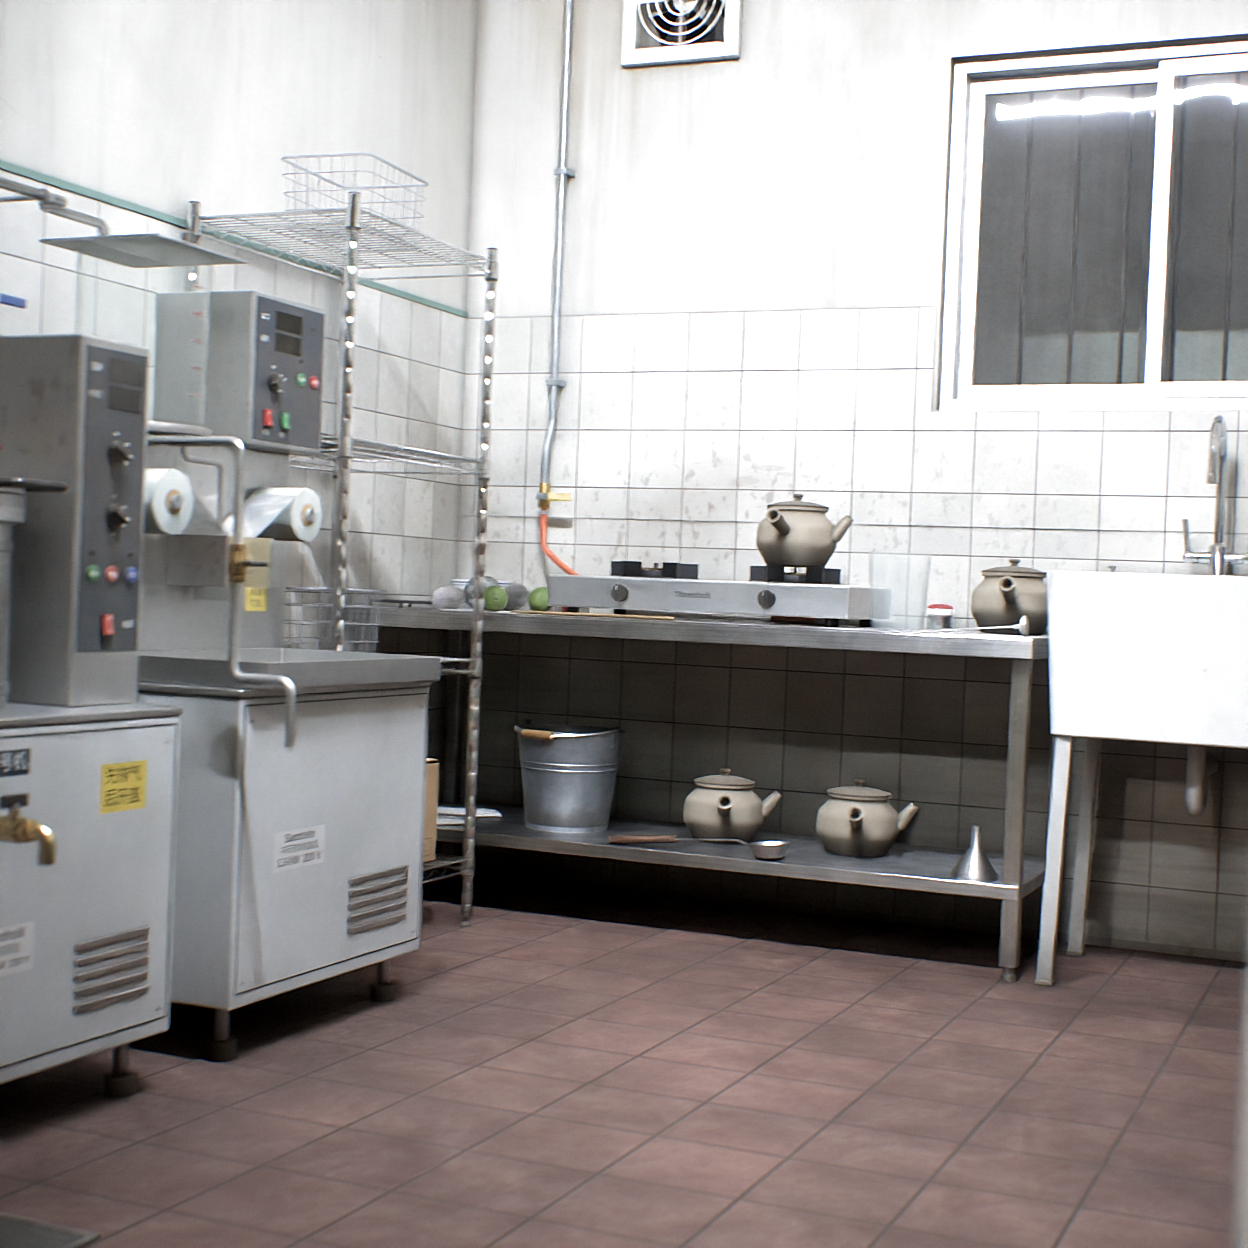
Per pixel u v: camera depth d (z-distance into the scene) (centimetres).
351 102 437.5
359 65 440.0
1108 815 426.1
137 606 276.7
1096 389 435.9
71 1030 255.5
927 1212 234.6
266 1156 246.5
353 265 362.2
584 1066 299.8
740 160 462.6
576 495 480.2
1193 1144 269.6
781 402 457.6
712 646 465.4
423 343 472.4
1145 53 426.3
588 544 479.3
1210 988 383.1
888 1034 330.7
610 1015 336.7
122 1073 272.6
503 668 489.3
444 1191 235.2
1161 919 421.4
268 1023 320.2
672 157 470.0
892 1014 346.9
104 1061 291.0
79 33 349.8
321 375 351.9
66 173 348.2
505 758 489.0
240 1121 261.8
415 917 342.5
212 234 388.9
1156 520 421.4
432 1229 221.1
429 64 470.1
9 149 334.2
